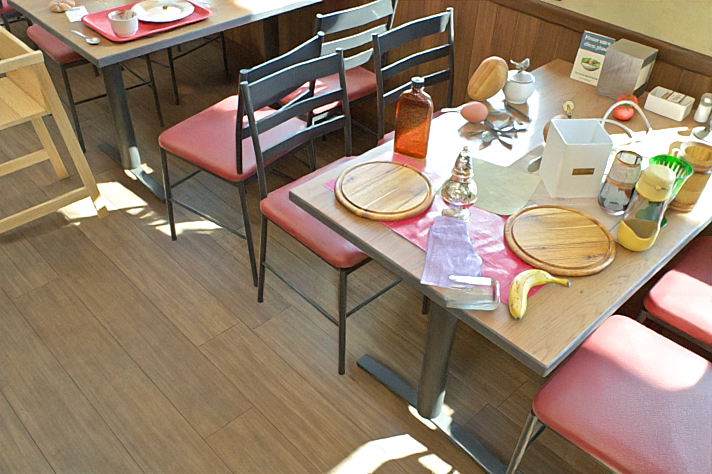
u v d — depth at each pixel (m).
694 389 1.529
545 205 1.606
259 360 2.183
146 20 2.405
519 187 1.686
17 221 2.485
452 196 1.516
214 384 2.103
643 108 2.035
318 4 3.209
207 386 2.096
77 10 2.524
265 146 2.298
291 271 2.521
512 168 1.755
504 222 1.574
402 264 1.450
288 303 2.389
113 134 3.254
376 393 2.093
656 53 2.014
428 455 1.927
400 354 2.219
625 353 1.609
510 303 1.329
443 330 1.719
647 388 1.527
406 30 2.272
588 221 1.560
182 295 2.407
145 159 3.090
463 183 1.507
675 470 1.368
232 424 1.991
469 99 2.767
